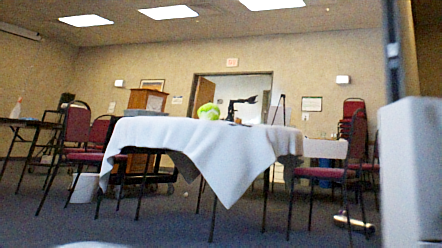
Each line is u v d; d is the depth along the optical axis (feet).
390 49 5.811
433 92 22.117
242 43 28.533
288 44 27.042
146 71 30.823
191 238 7.803
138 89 16.763
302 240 8.173
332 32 26.166
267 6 22.422
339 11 22.660
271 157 7.880
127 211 10.435
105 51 33.532
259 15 24.125
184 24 26.792
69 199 10.498
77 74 33.594
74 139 10.397
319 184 22.270
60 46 33.112
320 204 14.021
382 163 4.271
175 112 28.114
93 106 31.315
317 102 24.413
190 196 14.217
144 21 26.635
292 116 24.658
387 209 3.968
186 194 13.860
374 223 10.714
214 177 7.340
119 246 6.914
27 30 30.203
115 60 32.620
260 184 20.668
